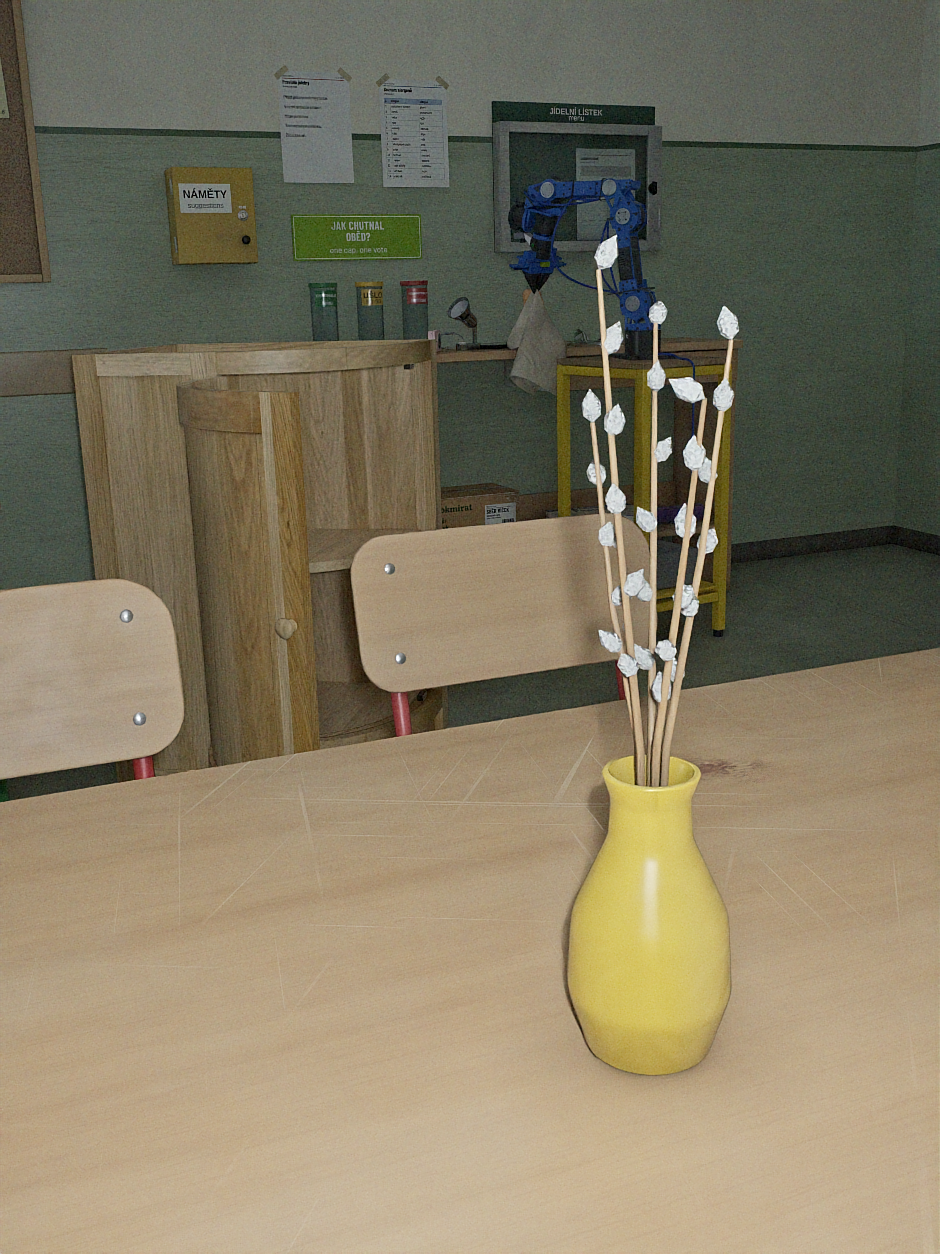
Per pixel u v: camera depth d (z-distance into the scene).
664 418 4.245
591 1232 0.446
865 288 4.439
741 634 3.572
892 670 1.081
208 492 2.026
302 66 3.528
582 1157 0.485
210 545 2.056
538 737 0.942
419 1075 0.539
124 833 0.791
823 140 4.235
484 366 3.949
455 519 3.736
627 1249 0.438
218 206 3.418
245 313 3.625
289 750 2.032
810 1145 0.488
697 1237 0.443
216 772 0.889
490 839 0.769
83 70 3.316
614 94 3.908
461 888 0.706
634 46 3.897
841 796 0.819
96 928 0.672
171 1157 0.491
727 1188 0.466
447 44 3.671
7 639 1.046
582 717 0.983
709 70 4.013
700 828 0.776
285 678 1.999
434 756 0.909
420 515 2.747
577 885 0.706
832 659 3.312
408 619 1.247
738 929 0.653
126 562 2.453
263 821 0.804
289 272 3.646
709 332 4.235
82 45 3.302
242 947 0.649
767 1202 0.459
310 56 3.531
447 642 1.262
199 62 3.422
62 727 1.061
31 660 1.053
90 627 1.070
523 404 4.031
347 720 2.627
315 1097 0.526
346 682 2.885
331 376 2.713
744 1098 0.518
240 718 2.092
